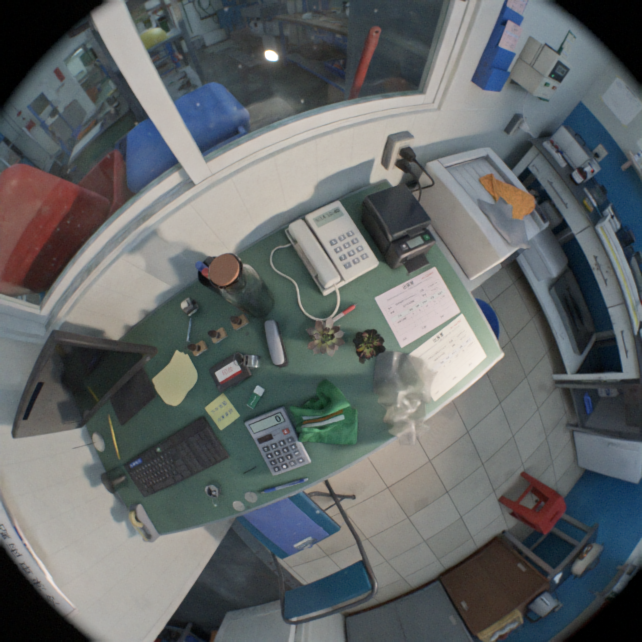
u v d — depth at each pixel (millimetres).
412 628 666
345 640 723
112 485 511
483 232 562
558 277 1243
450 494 1229
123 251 399
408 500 1230
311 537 780
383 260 666
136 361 481
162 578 432
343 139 470
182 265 575
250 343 632
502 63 245
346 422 547
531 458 1245
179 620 876
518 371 1346
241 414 604
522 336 1381
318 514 808
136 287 515
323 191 637
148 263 478
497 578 738
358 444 594
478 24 146
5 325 200
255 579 1106
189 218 450
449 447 1280
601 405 1107
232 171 421
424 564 1131
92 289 395
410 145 539
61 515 250
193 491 563
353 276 628
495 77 294
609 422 898
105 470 556
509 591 557
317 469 583
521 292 1428
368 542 1181
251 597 1061
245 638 619
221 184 421
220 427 597
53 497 266
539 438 1267
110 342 365
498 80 304
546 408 1301
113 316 531
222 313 643
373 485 1250
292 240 649
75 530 264
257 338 634
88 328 478
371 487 1248
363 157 568
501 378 1340
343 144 487
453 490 1233
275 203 580
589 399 1057
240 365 605
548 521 746
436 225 738
